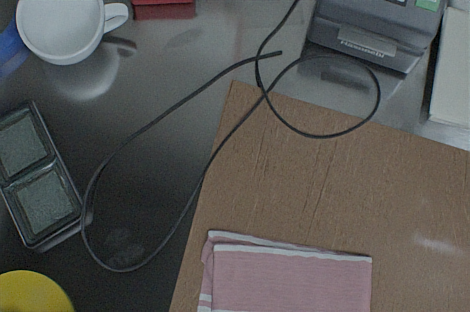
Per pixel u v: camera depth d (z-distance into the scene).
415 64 0.733
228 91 0.752
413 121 0.755
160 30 0.772
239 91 0.753
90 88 0.751
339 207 0.723
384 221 0.721
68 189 0.703
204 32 0.773
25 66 0.754
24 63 0.755
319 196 0.725
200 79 0.758
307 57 0.767
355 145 0.742
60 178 0.711
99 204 0.717
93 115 0.743
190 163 0.733
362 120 0.749
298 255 0.698
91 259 0.702
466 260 0.713
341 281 0.691
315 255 0.699
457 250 0.716
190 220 0.717
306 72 0.765
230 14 0.780
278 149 0.737
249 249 0.694
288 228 0.715
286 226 0.715
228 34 0.774
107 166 0.728
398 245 0.715
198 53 0.766
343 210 0.722
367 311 0.682
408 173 0.736
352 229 0.717
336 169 0.734
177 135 0.740
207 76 0.760
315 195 0.725
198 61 0.764
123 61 0.760
